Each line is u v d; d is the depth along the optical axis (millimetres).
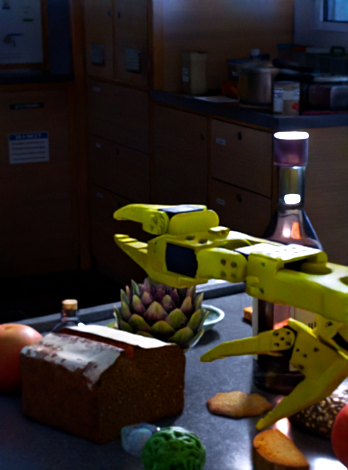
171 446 980
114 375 1083
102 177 4685
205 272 831
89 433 1091
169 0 4045
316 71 3756
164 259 860
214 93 4064
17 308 4420
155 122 4126
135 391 1108
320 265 804
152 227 887
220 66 4188
